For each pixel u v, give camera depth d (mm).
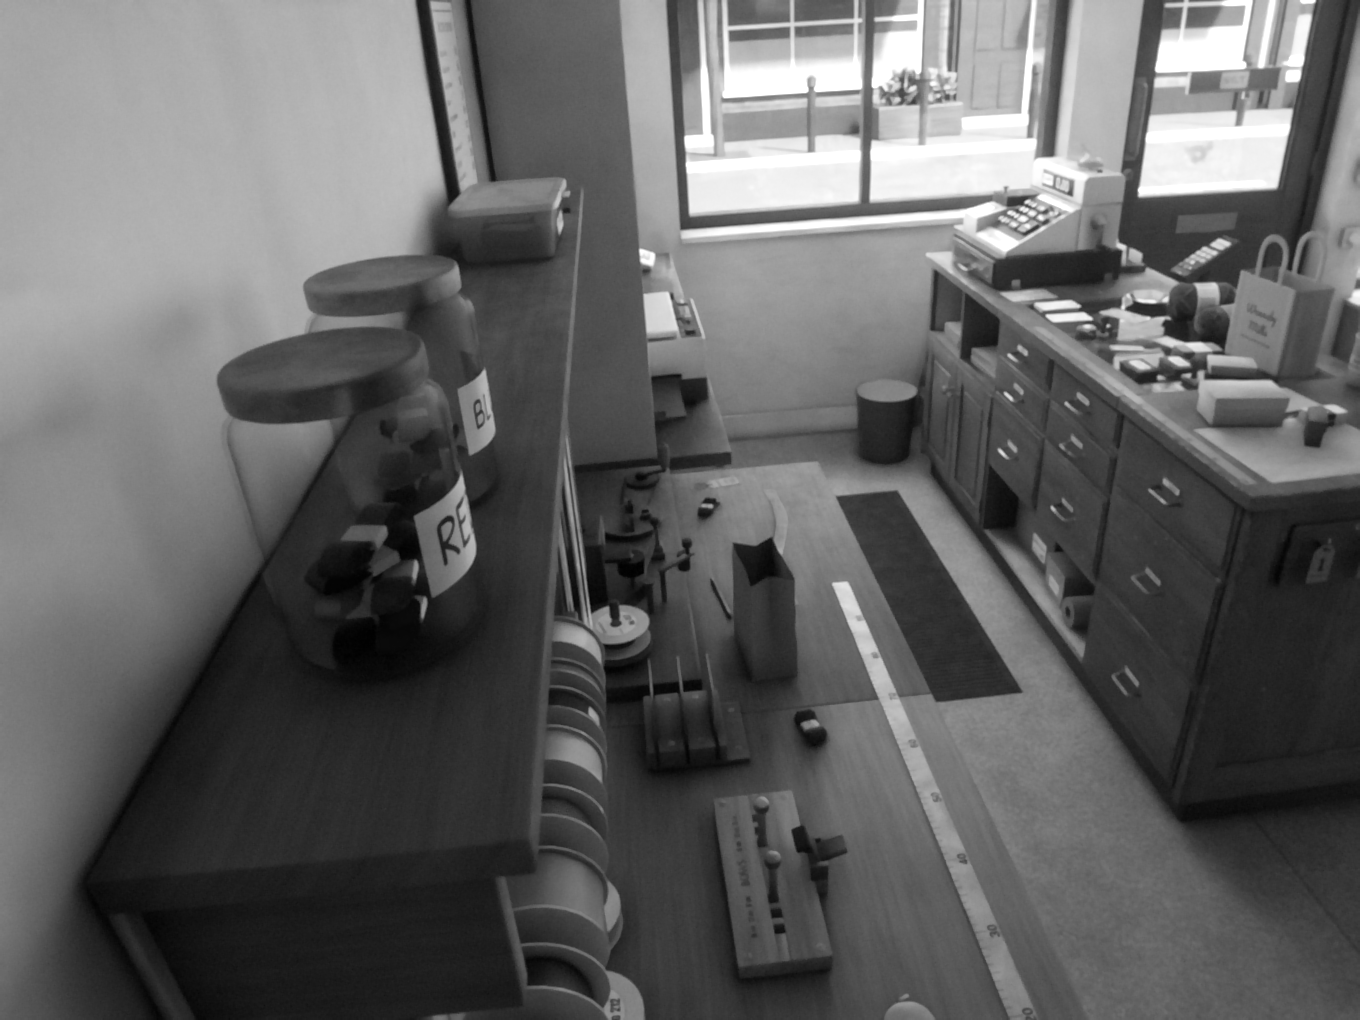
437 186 1265
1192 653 2052
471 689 451
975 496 3353
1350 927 1961
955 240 3373
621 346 2004
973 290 3116
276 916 389
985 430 3180
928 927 1022
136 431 440
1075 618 2730
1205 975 1892
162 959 394
